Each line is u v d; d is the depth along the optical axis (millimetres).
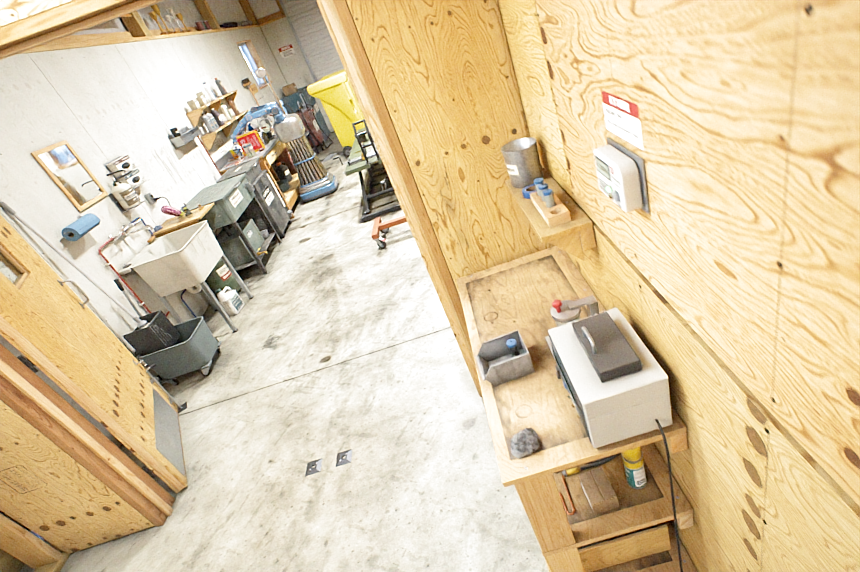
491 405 1221
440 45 1474
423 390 2728
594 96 891
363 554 1999
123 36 5037
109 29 4893
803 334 506
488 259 1888
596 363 981
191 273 3725
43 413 2067
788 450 621
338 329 3566
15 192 3039
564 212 1229
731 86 487
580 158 1126
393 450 2424
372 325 3466
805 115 404
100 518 2395
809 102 395
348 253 4691
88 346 2565
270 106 5925
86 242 3447
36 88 3484
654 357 1073
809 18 369
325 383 3064
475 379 2457
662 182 725
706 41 502
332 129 10595
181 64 5741
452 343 3005
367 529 2091
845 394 474
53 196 3304
